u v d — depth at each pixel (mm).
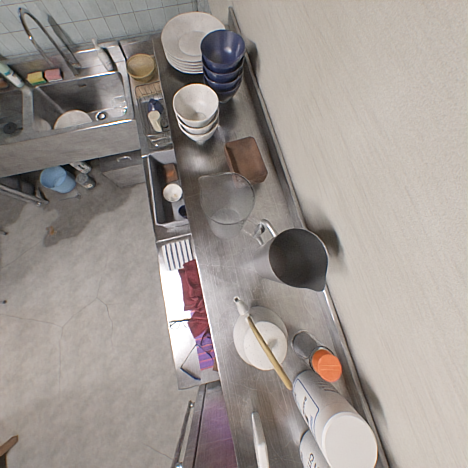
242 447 360
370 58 200
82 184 1813
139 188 1924
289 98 372
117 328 1635
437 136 160
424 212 183
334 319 373
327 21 243
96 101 1394
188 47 533
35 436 1464
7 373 1558
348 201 279
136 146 1386
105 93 1356
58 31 1090
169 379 1551
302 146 365
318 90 287
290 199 443
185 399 1520
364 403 342
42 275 1732
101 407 1507
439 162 162
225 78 439
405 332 234
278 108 426
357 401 355
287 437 364
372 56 197
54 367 1568
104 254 1776
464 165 148
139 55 1155
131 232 1823
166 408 1506
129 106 1183
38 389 1533
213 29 538
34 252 1778
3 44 1088
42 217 1854
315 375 368
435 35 147
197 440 590
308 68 298
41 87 1230
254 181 441
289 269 408
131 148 1394
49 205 1882
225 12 642
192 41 538
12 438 1441
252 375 387
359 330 322
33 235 1814
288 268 416
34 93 1221
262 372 388
